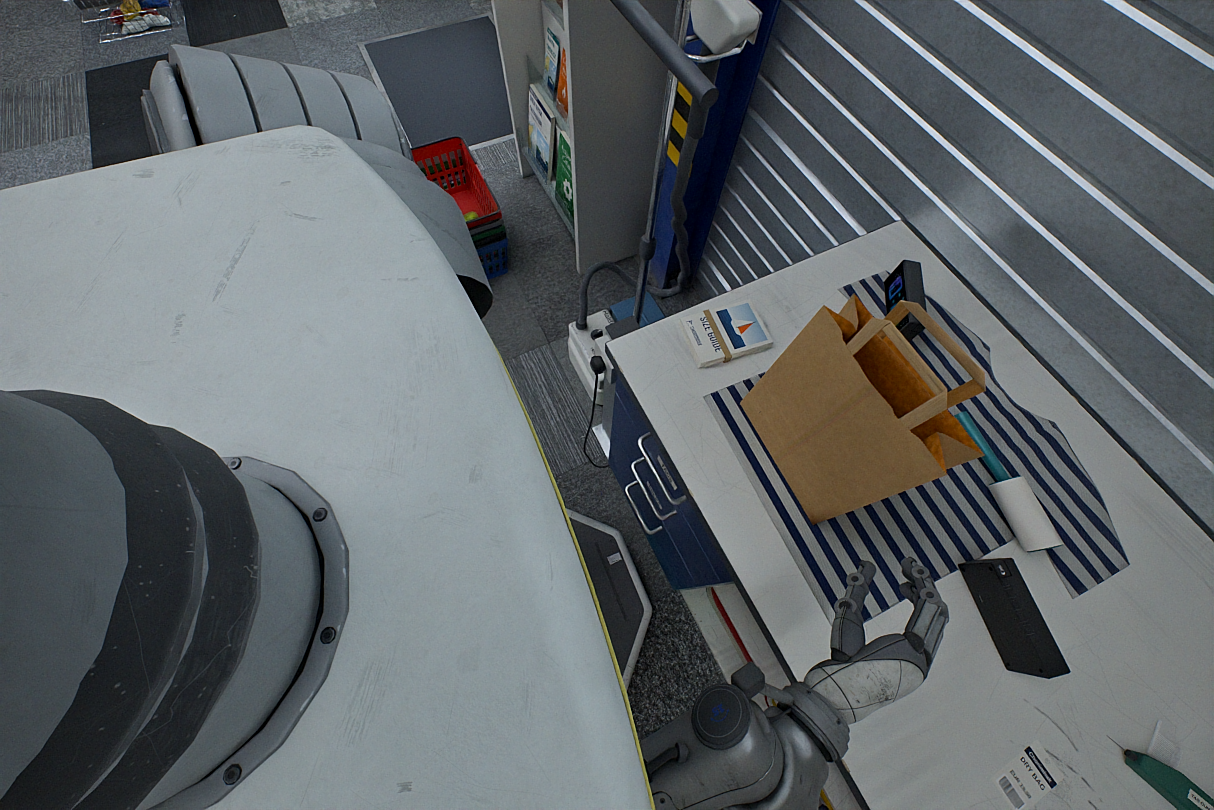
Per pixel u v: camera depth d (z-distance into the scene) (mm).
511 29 1683
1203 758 619
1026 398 835
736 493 743
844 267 944
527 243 2079
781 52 1118
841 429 593
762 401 741
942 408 453
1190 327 670
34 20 2608
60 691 51
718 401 807
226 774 86
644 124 1498
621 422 1112
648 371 829
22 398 61
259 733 89
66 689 51
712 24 668
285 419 116
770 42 1135
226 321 127
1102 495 765
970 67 785
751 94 1256
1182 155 615
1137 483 776
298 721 91
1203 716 639
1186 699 647
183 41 2580
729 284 1744
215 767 85
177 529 64
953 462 526
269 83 222
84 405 70
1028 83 724
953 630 672
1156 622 687
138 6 2578
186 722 66
